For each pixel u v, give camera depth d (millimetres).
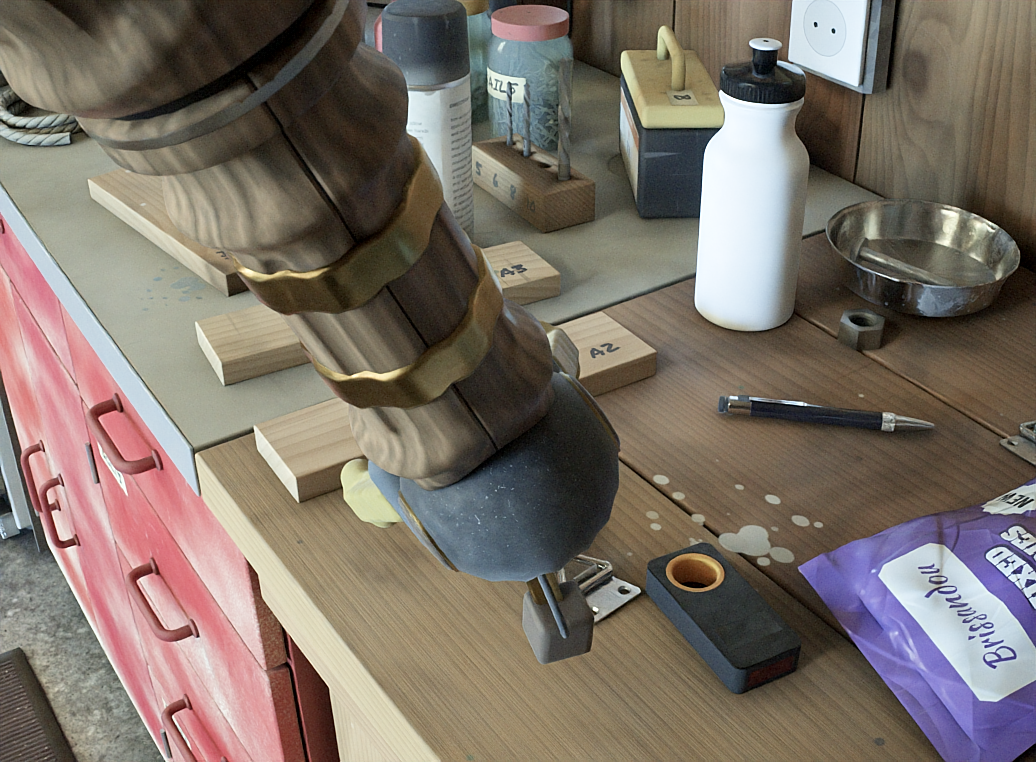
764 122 811
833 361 853
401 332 316
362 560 685
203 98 243
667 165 1016
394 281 305
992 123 962
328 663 661
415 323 318
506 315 352
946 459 754
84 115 239
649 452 766
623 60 1104
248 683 969
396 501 500
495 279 342
